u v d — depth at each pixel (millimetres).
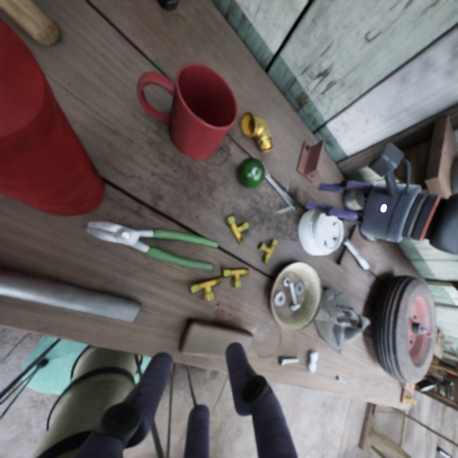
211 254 331
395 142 432
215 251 336
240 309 361
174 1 295
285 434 67
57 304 208
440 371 2546
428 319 667
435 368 2511
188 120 236
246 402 81
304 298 454
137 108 274
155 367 103
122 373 442
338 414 1878
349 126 454
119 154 261
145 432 75
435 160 323
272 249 390
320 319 450
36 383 645
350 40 327
